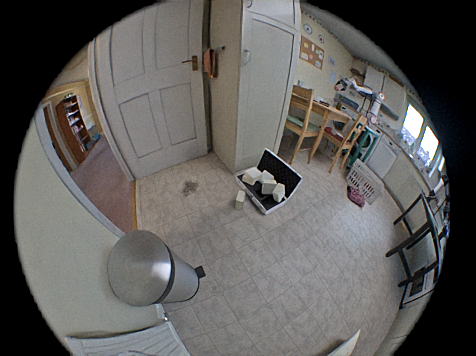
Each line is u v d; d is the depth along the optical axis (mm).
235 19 197
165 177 1234
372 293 543
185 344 471
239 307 638
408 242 424
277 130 1040
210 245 862
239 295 681
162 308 586
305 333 499
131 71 429
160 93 725
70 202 235
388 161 1115
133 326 286
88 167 1500
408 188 818
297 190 1175
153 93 686
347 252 807
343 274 707
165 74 602
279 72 584
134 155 1002
